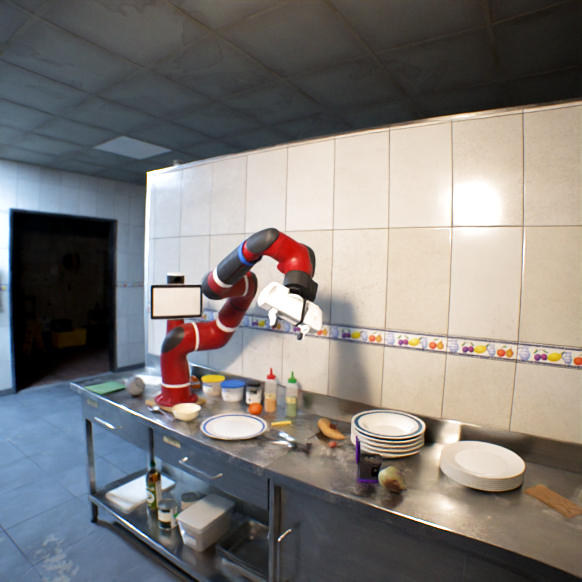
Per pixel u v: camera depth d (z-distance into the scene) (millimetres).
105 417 1867
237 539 1716
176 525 1861
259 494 1302
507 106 2465
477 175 1357
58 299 8226
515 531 895
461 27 1667
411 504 1030
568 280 1201
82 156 3918
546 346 1244
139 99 2561
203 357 2182
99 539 1953
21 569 1725
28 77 2180
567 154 1187
